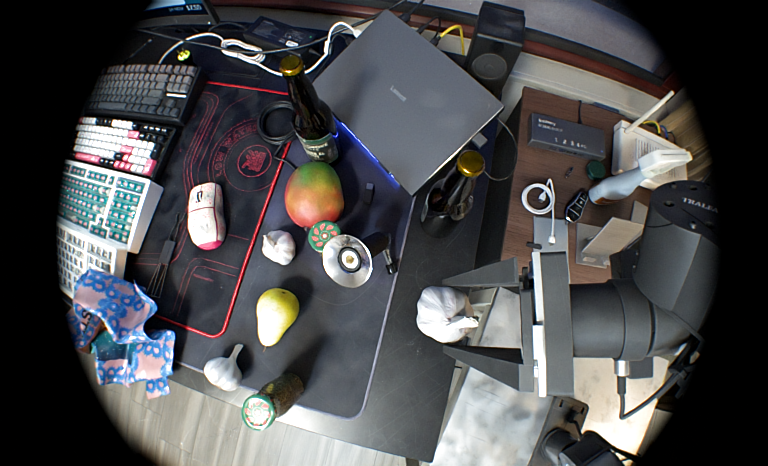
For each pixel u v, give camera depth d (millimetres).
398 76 519
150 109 554
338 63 549
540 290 200
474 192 546
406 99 514
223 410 1116
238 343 480
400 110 516
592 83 754
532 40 727
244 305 495
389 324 491
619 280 196
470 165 309
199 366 470
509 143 710
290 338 482
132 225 497
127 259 509
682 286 140
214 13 400
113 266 458
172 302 491
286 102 573
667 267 144
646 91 743
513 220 575
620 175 509
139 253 512
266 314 428
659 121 729
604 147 588
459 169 313
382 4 740
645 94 751
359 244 368
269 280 505
